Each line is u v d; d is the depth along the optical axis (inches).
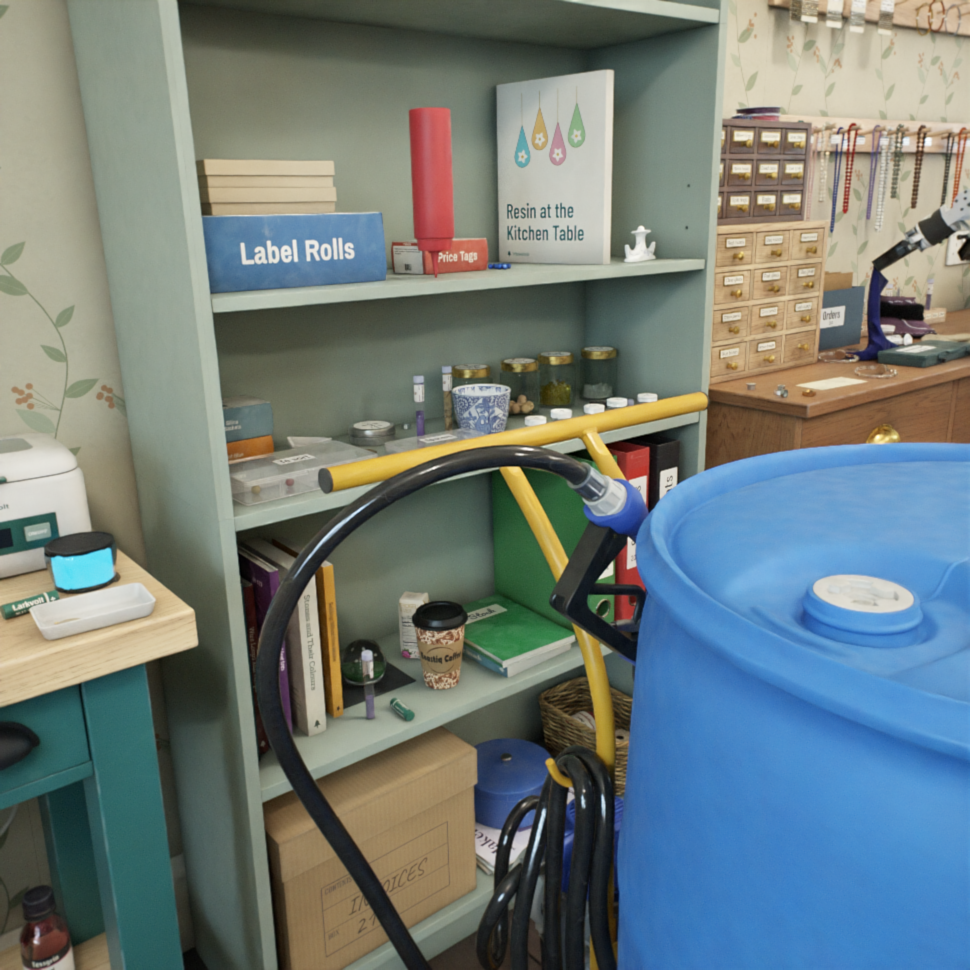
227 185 42.45
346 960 52.49
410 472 26.89
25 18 43.37
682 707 21.27
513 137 58.17
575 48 61.82
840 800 17.55
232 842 48.70
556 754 71.22
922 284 98.16
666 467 60.77
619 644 31.36
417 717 52.20
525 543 63.11
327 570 50.02
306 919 50.05
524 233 59.25
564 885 38.31
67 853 47.14
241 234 42.13
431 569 63.70
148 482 48.36
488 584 67.31
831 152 83.57
